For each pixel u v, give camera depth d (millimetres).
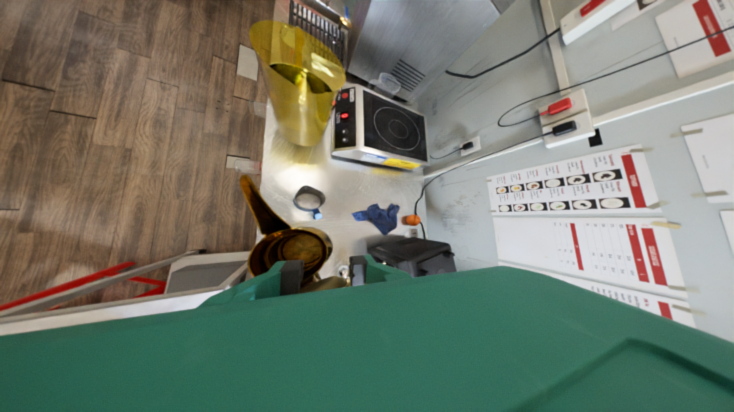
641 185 329
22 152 652
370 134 491
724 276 263
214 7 1064
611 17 369
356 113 482
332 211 502
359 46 496
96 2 807
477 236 626
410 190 693
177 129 894
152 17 904
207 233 898
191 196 886
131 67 837
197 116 944
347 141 474
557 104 411
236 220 971
